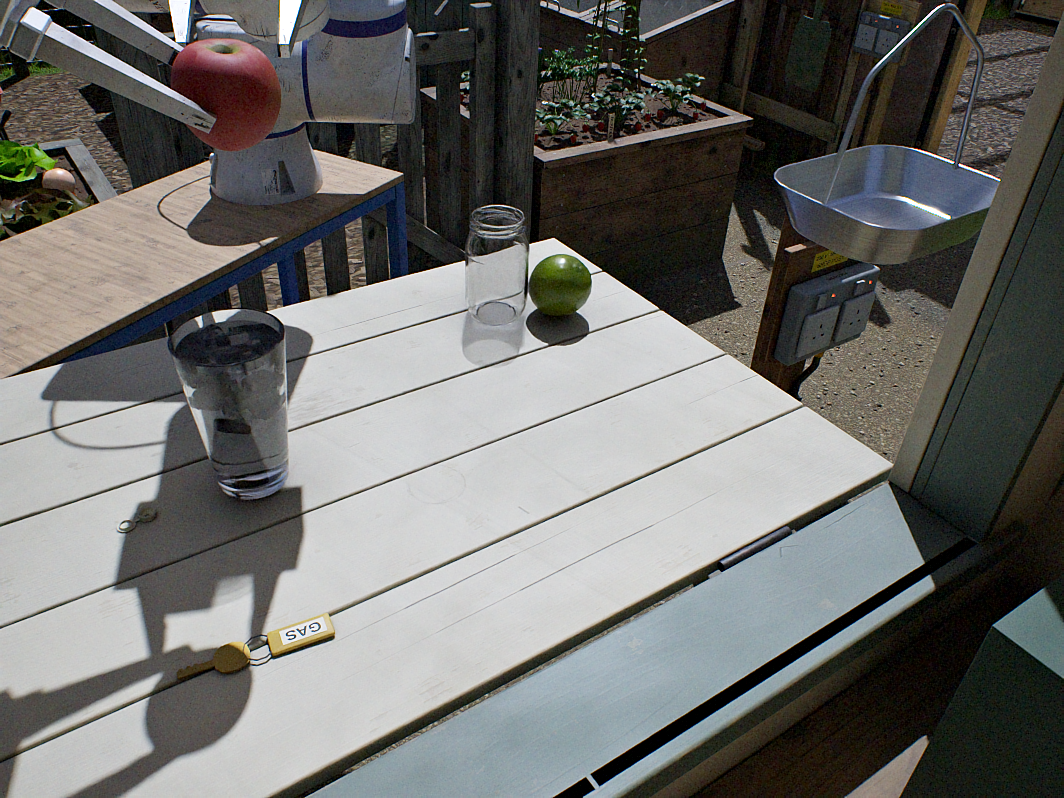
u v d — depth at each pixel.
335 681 0.596
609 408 0.870
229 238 1.400
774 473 0.797
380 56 1.395
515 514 0.739
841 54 3.523
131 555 0.683
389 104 1.443
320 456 0.791
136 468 0.767
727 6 3.866
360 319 0.990
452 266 1.107
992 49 6.504
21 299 1.217
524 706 0.588
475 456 0.799
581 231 2.919
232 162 1.490
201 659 0.606
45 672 0.592
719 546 0.718
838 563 0.709
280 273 1.945
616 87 2.994
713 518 0.745
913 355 2.880
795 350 1.528
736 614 0.661
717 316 3.040
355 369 0.908
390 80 1.418
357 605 0.652
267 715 0.573
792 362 1.543
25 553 0.680
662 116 3.063
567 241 2.906
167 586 0.658
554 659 1.824
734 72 4.042
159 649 0.611
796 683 0.616
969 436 0.711
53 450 0.782
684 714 0.588
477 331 0.980
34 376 0.873
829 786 0.656
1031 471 0.712
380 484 0.766
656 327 1.004
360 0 1.339
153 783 0.531
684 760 0.567
